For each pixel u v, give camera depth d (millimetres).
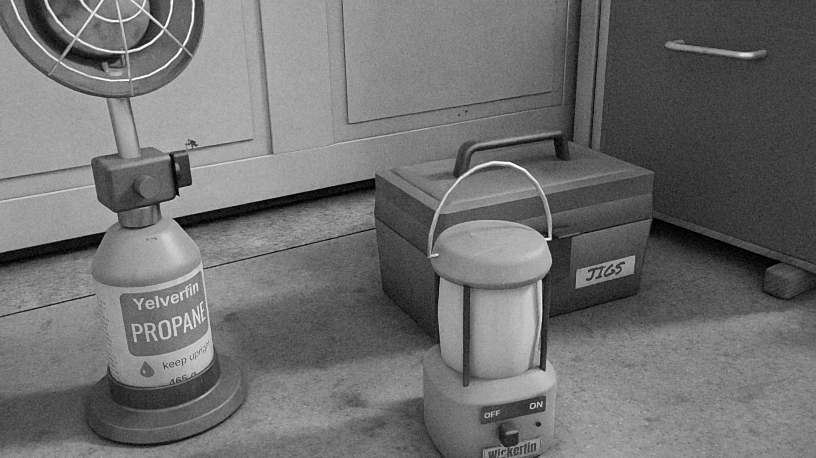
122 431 721
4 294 1027
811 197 936
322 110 1283
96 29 662
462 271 625
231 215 1278
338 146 1320
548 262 644
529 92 1504
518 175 906
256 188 1264
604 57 1473
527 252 628
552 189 872
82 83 642
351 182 1356
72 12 651
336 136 1316
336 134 1315
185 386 739
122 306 699
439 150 1433
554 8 1472
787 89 930
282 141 1263
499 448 670
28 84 1044
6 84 1030
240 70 1190
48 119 1070
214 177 1221
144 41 701
